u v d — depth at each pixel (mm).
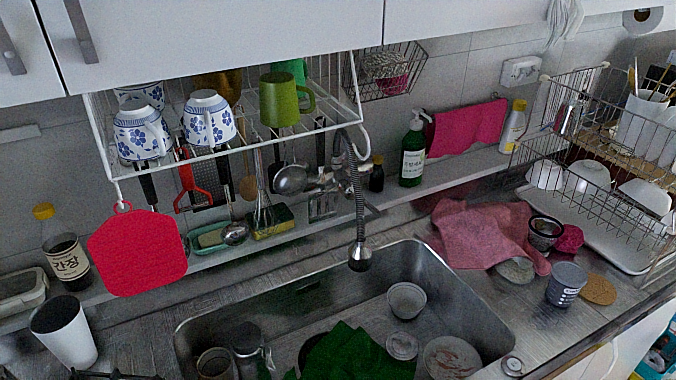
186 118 625
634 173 1242
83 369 815
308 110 715
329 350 1079
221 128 633
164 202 925
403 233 1168
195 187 731
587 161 1235
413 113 1137
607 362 1100
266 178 1021
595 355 987
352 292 1159
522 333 897
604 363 1087
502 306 958
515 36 1167
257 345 841
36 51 439
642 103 1006
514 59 1199
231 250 957
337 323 1144
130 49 482
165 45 497
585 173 1196
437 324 1141
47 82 459
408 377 1013
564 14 742
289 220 1004
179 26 494
